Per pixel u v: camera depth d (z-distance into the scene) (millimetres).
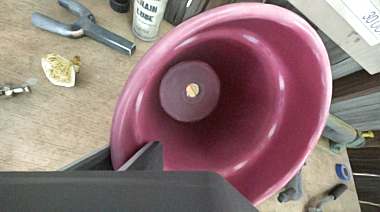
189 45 93
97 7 352
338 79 585
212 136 176
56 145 241
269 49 106
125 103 59
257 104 150
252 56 118
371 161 1040
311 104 106
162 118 167
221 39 99
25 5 287
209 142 169
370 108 703
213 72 188
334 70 561
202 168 138
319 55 82
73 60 278
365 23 315
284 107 129
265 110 142
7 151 216
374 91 496
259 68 126
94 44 321
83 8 311
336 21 326
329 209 486
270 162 128
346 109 751
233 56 134
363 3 287
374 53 368
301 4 313
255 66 128
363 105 696
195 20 56
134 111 92
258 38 100
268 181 119
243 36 98
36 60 266
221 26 87
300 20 70
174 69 172
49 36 288
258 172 129
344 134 484
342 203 527
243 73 149
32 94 249
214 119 195
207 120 199
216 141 168
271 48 105
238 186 126
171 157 131
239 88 168
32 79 255
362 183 1096
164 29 422
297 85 111
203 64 180
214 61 165
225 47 120
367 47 360
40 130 239
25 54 262
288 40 86
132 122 93
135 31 363
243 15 62
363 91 507
